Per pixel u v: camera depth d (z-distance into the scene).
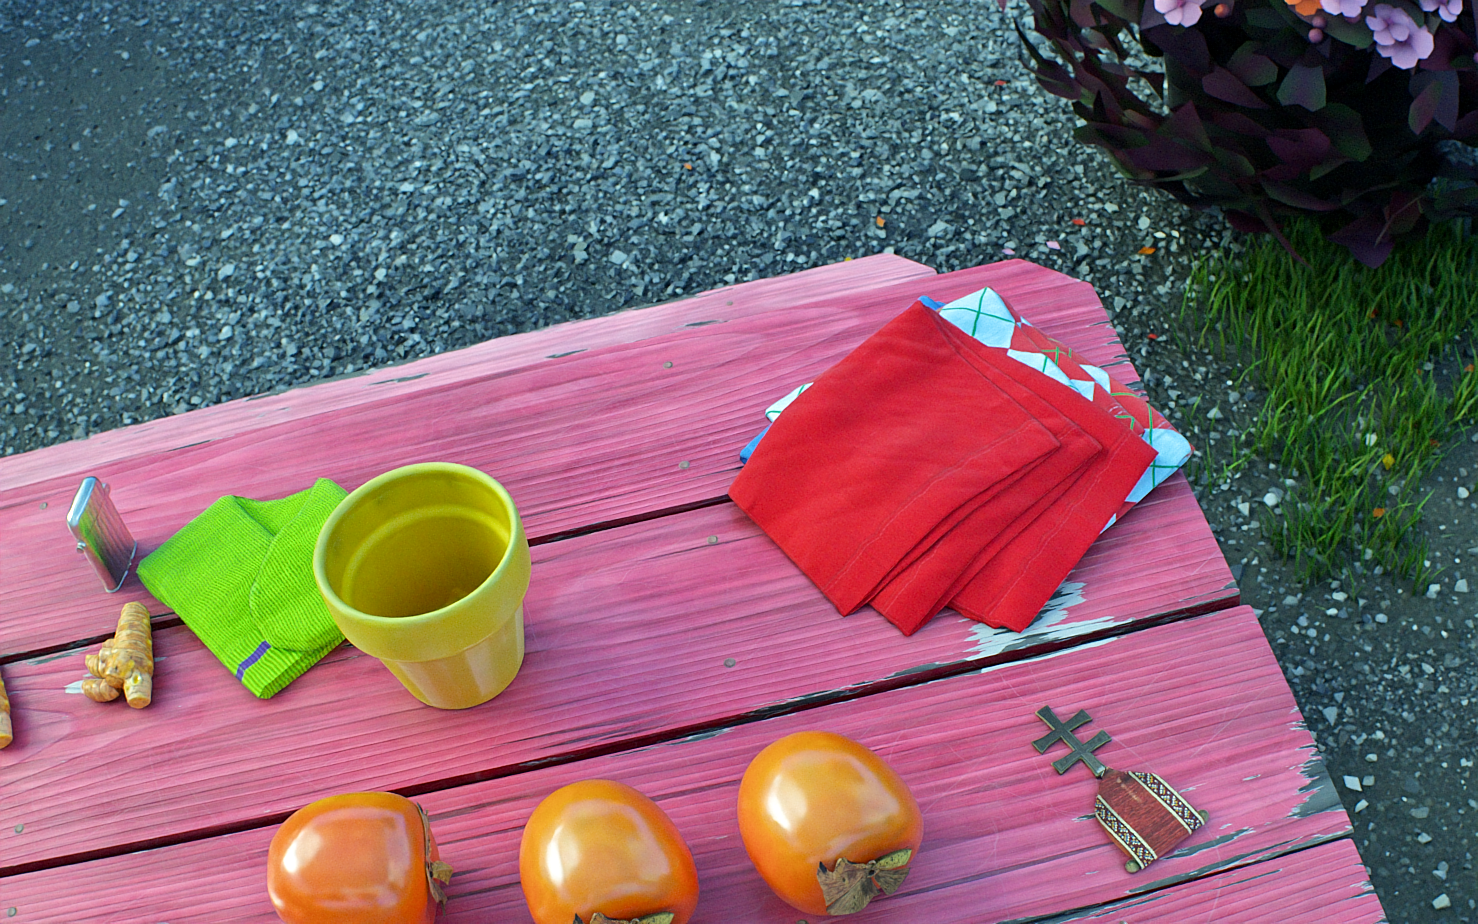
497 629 0.801
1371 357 1.886
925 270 1.531
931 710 0.823
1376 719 1.591
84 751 0.864
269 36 2.679
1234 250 2.055
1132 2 1.698
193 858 0.813
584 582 0.902
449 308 2.156
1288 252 2.035
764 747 0.820
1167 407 1.896
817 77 2.389
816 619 0.867
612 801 0.726
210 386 2.116
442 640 0.784
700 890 0.772
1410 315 1.947
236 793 0.836
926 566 0.860
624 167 2.308
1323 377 1.876
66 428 2.098
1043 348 0.940
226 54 2.661
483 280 2.178
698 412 0.976
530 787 0.820
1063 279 1.015
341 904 0.715
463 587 0.882
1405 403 1.839
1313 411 1.849
